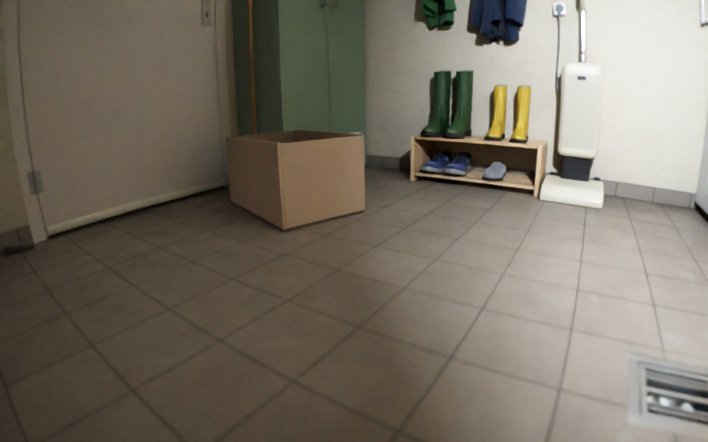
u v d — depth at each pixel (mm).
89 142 1390
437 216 1464
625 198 1690
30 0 1042
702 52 1278
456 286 911
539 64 1781
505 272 971
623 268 942
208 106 1870
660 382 516
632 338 638
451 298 856
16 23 1025
